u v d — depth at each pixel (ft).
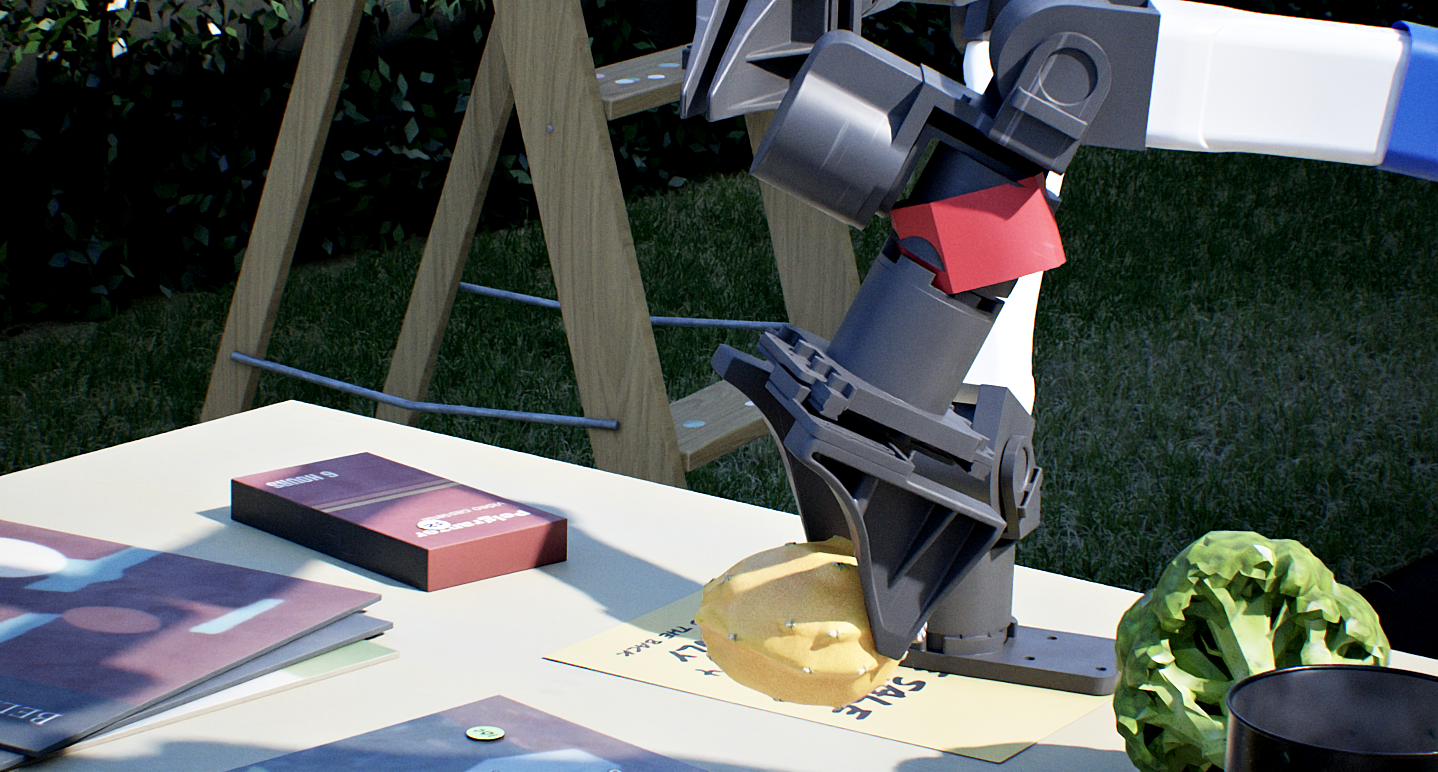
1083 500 16.677
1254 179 24.375
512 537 7.046
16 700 6.132
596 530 7.368
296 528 7.202
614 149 23.282
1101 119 4.965
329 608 6.689
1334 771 4.234
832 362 5.081
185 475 7.668
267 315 10.789
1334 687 4.537
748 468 16.972
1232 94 4.975
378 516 7.108
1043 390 18.810
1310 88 4.982
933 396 5.082
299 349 19.086
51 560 6.919
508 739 6.103
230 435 7.992
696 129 23.912
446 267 11.795
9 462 16.788
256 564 7.068
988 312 5.075
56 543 7.029
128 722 6.109
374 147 21.415
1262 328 20.116
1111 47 4.942
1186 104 4.961
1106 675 6.448
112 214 20.029
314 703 6.289
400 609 6.821
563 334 19.392
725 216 22.860
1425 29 5.016
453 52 22.120
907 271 5.049
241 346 10.846
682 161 24.183
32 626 6.525
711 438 10.353
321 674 6.406
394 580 6.996
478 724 6.169
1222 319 20.664
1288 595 5.736
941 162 5.050
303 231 21.396
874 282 5.086
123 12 19.662
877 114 5.014
